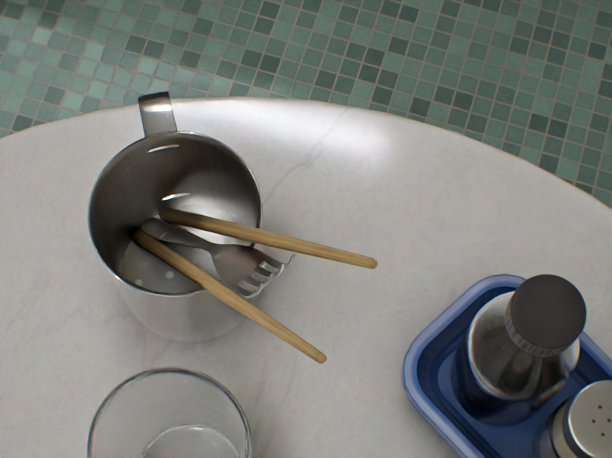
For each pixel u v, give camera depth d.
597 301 0.670
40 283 0.677
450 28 1.566
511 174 0.695
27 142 0.705
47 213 0.691
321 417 0.651
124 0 1.584
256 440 0.648
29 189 0.695
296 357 0.662
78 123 0.708
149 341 0.666
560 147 1.511
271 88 1.541
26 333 0.668
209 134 0.705
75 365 0.662
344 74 1.546
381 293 0.673
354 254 0.470
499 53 1.554
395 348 0.663
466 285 0.674
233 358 0.662
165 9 1.579
